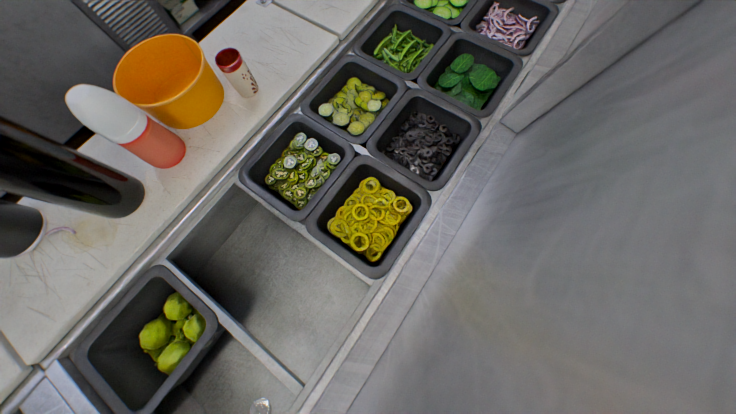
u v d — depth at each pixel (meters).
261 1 0.578
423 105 0.534
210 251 0.550
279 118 0.504
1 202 0.392
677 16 0.234
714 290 0.097
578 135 0.259
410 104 0.536
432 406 0.195
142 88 0.477
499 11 0.618
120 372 0.408
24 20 1.107
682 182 0.134
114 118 0.344
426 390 0.214
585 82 0.321
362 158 0.477
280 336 0.507
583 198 0.193
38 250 0.422
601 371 0.112
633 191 0.157
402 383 0.256
